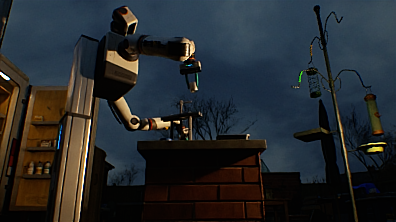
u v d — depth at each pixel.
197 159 1.284
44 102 3.524
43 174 3.154
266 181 6.669
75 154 1.230
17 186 3.187
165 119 1.686
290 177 6.711
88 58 1.406
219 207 1.217
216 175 1.262
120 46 1.424
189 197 1.230
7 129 3.342
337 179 4.424
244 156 1.293
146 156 1.284
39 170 3.183
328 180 4.514
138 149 1.267
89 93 1.358
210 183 1.252
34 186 3.185
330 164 4.557
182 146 1.274
